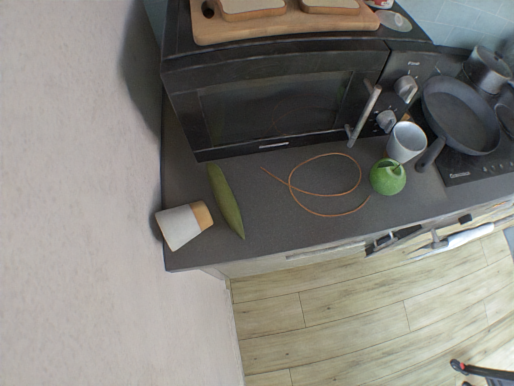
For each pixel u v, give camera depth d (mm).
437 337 1178
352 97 438
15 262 142
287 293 1313
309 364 1166
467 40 741
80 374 174
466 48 781
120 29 391
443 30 706
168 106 641
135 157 431
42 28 179
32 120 179
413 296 1280
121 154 374
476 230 680
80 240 237
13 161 154
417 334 1196
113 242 308
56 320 170
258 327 1246
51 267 183
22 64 159
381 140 594
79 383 167
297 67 358
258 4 338
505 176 557
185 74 334
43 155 194
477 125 610
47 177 197
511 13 571
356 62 361
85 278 231
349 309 1271
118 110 377
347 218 520
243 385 1043
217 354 764
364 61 360
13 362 107
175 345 436
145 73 533
